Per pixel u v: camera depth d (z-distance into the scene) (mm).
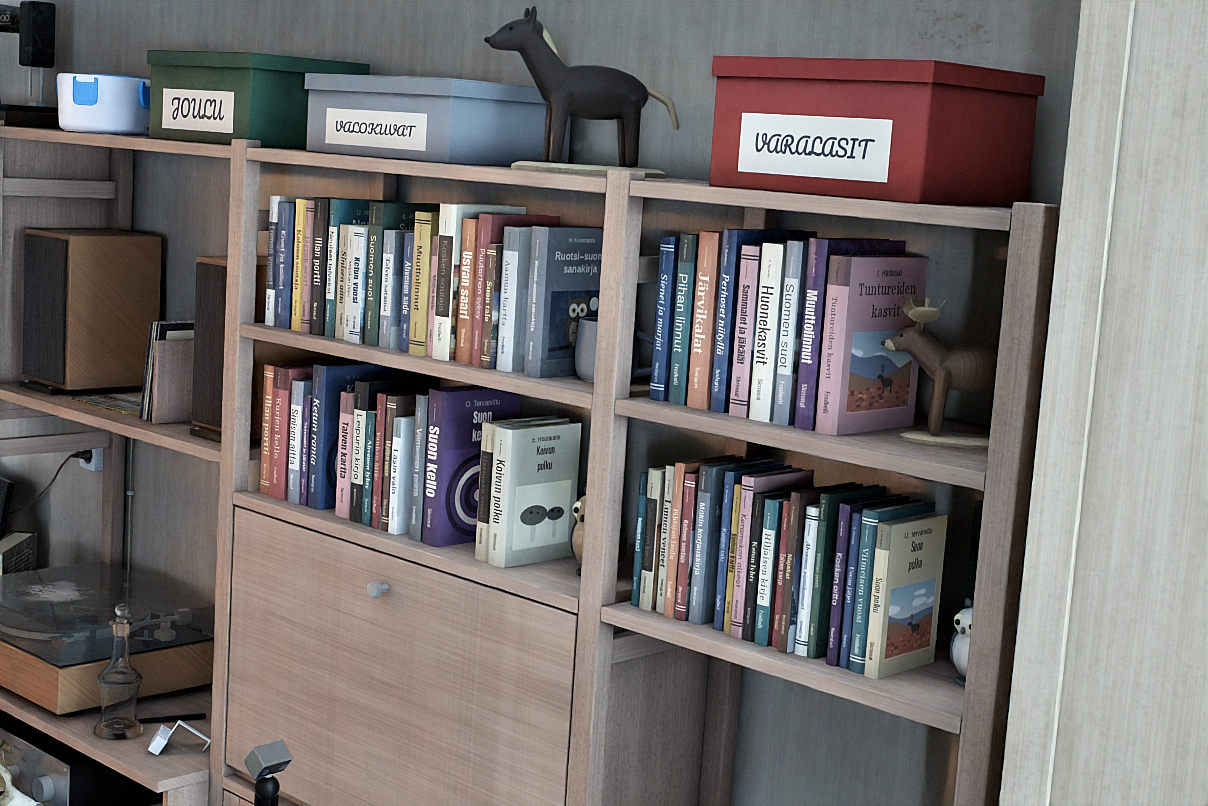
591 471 2365
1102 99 1753
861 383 2168
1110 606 1787
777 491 2261
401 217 2716
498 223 2537
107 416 3229
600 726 2407
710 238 2258
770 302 2198
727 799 2642
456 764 2593
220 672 2993
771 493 2252
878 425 2209
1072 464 1800
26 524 4080
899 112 2052
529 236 2511
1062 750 1834
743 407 2240
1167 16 1708
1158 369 1736
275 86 2946
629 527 2776
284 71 2954
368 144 2704
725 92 2227
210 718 3292
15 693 3358
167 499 3671
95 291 3428
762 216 2505
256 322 2994
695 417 2237
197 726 3244
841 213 2064
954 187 2086
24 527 4088
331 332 2790
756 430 2170
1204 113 1688
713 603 2324
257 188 2884
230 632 2970
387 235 2686
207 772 3035
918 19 2358
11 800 3243
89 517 3888
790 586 2192
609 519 2358
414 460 2663
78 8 3792
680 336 2303
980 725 1974
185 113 3042
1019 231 1904
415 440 2659
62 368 3412
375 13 3121
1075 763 1824
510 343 2520
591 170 2488
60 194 3565
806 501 2187
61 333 3403
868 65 2073
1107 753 1799
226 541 2958
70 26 3819
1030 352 1905
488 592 2522
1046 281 1907
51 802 3293
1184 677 1737
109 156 3664
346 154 2743
